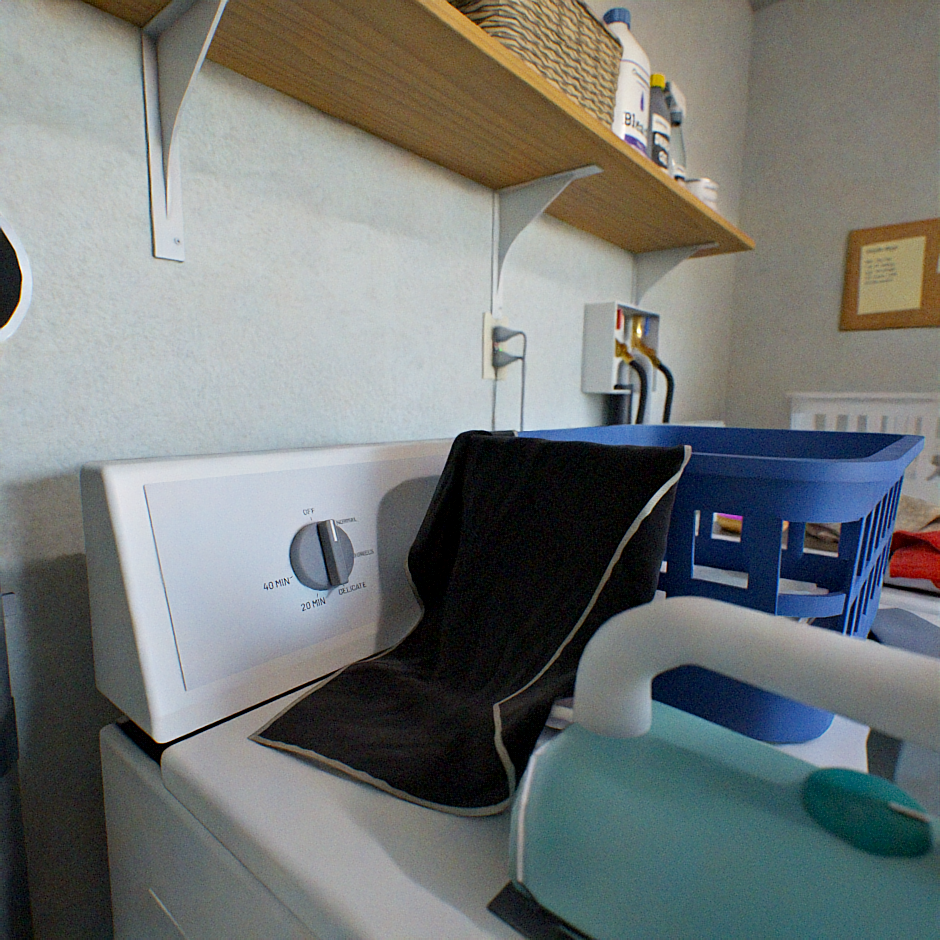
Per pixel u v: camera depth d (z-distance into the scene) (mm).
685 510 411
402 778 359
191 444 648
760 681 232
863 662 211
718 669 244
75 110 538
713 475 394
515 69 637
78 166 544
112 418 585
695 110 1627
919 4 1651
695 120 1633
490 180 951
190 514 441
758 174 1946
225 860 343
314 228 740
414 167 858
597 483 425
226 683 432
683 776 245
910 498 890
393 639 559
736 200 1965
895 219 1729
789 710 396
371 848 309
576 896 247
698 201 1075
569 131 773
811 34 1817
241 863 331
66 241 542
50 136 526
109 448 586
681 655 251
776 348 1961
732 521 940
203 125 625
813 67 1822
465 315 976
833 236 1830
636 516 401
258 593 465
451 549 564
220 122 639
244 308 680
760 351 1993
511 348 1083
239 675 441
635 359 1319
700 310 1809
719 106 1761
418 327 896
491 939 259
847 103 1776
